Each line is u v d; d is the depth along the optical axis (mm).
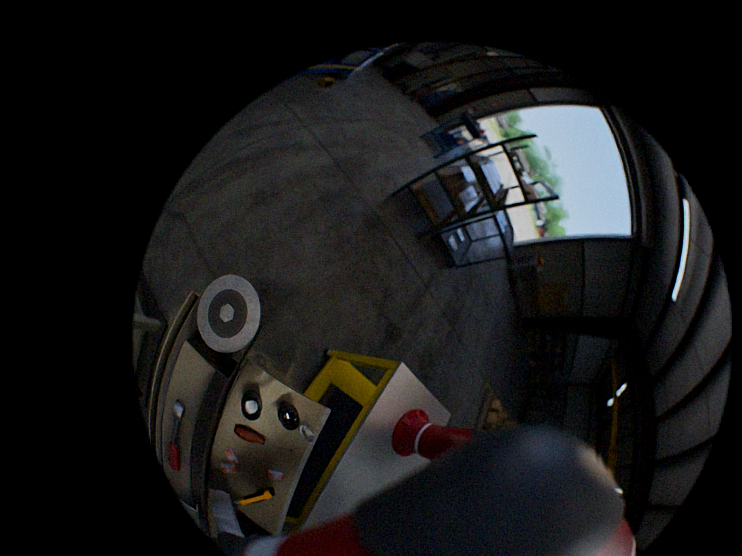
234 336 146
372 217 1332
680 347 1290
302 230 883
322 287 1067
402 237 1638
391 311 1577
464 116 1217
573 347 6625
